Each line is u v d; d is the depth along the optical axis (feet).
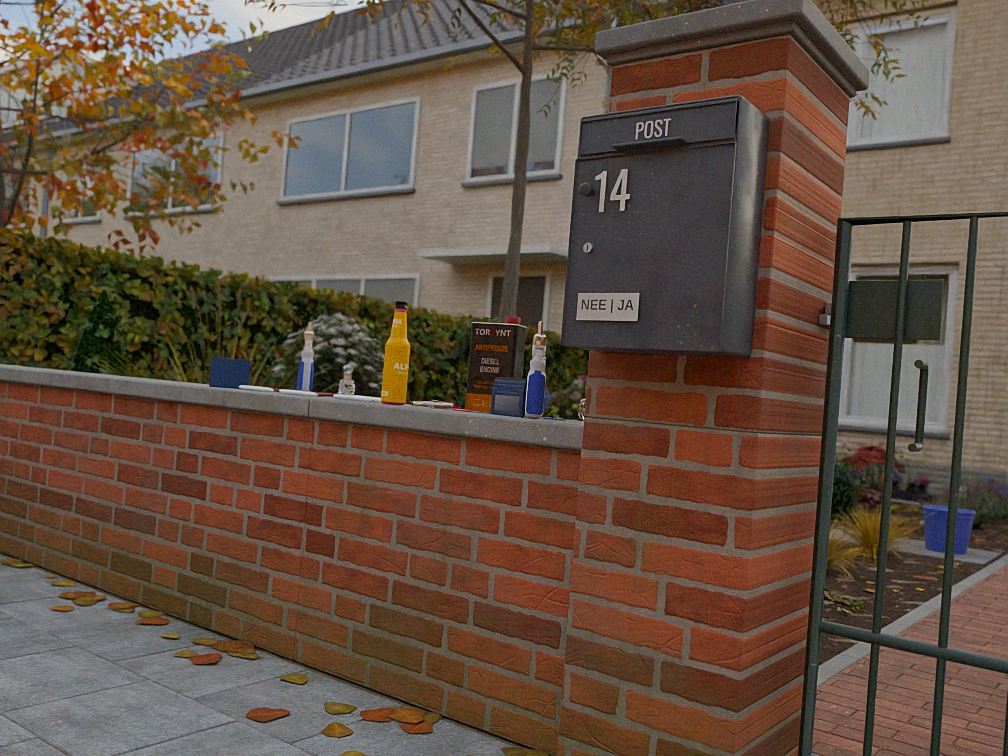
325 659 6.630
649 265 4.574
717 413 4.721
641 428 4.982
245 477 7.313
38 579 8.706
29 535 9.384
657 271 4.545
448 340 27.345
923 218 4.869
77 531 8.818
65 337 17.921
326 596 6.664
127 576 8.250
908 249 4.922
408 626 6.163
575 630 5.158
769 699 4.925
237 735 5.354
